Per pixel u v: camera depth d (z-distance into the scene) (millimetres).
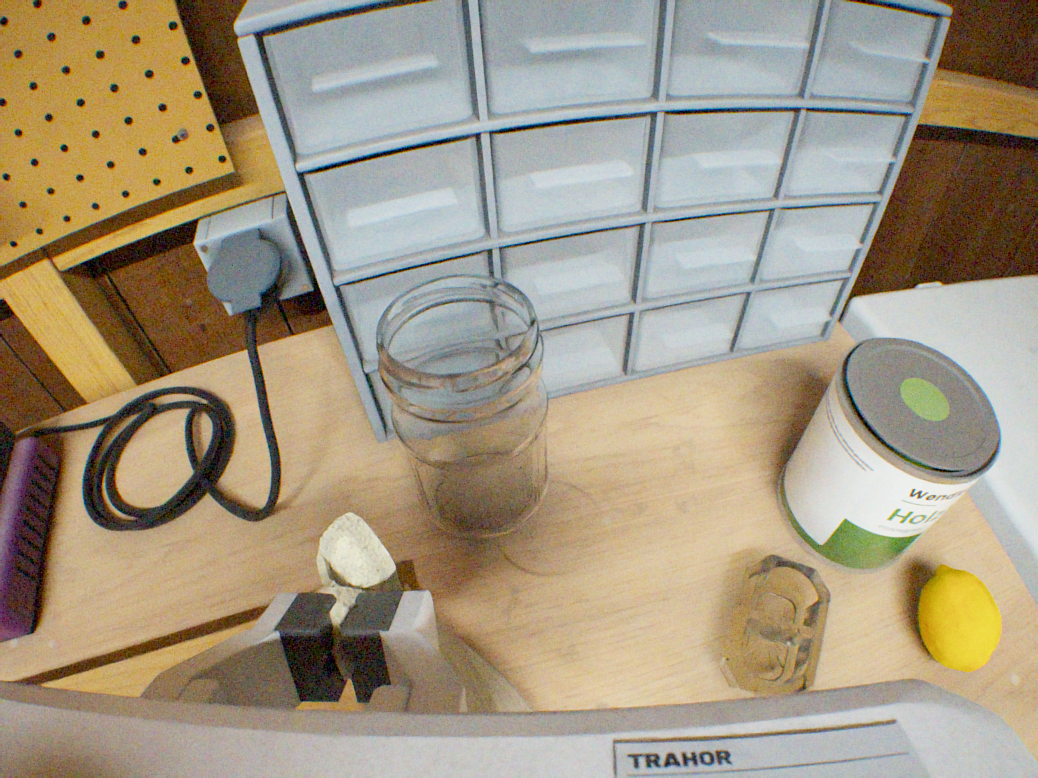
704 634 347
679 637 347
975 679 313
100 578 389
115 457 443
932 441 269
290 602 115
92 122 283
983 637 281
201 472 411
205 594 378
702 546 378
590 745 63
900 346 304
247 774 60
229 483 427
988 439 266
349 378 476
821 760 56
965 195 616
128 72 267
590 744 63
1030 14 373
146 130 303
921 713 60
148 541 404
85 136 288
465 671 193
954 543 365
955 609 293
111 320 468
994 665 315
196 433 457
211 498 420
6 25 204
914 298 551
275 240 394
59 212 323
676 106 265
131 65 264
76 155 296
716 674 333
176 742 65
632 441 425
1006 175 591
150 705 72
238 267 368
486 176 281
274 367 490
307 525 403
